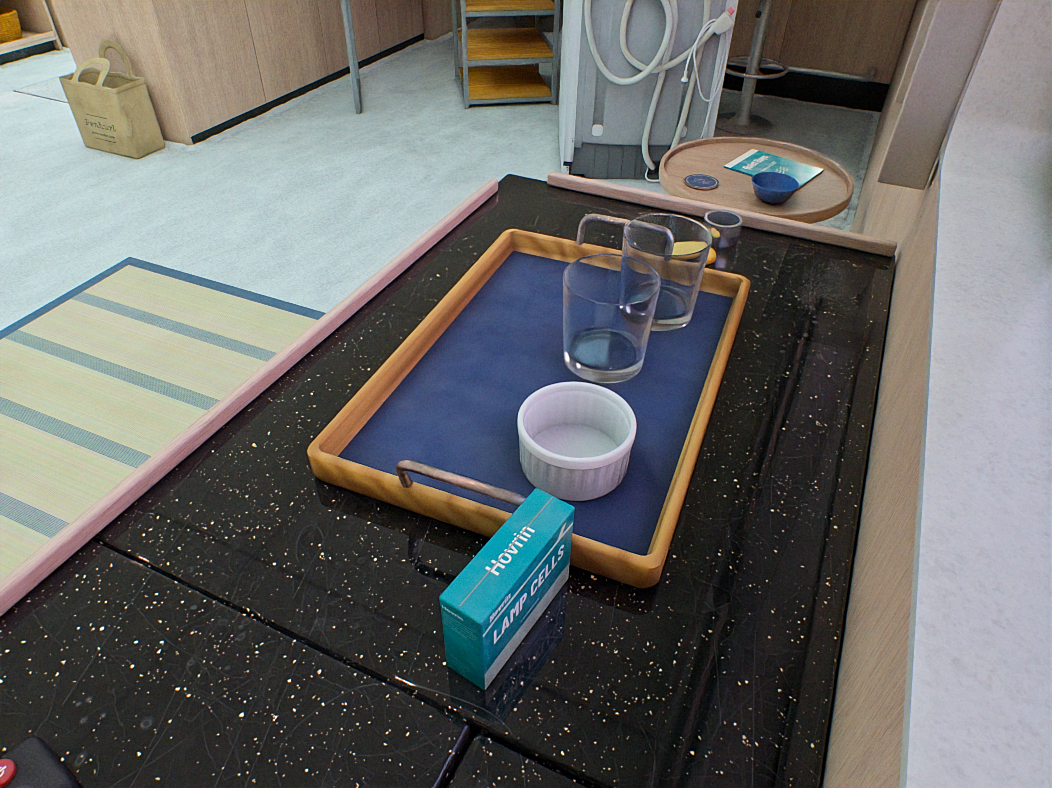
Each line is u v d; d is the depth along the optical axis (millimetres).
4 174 3015
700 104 2843
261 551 513
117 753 405
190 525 530
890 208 1191
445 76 4102
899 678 322
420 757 406
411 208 2826
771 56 3759
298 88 3749
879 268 828
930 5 903
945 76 699
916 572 332
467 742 421
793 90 3841
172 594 485
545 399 574
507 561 418
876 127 3555
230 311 2253
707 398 602
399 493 529
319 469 551
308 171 3080
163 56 3016
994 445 393
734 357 695
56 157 3156
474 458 575
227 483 562
